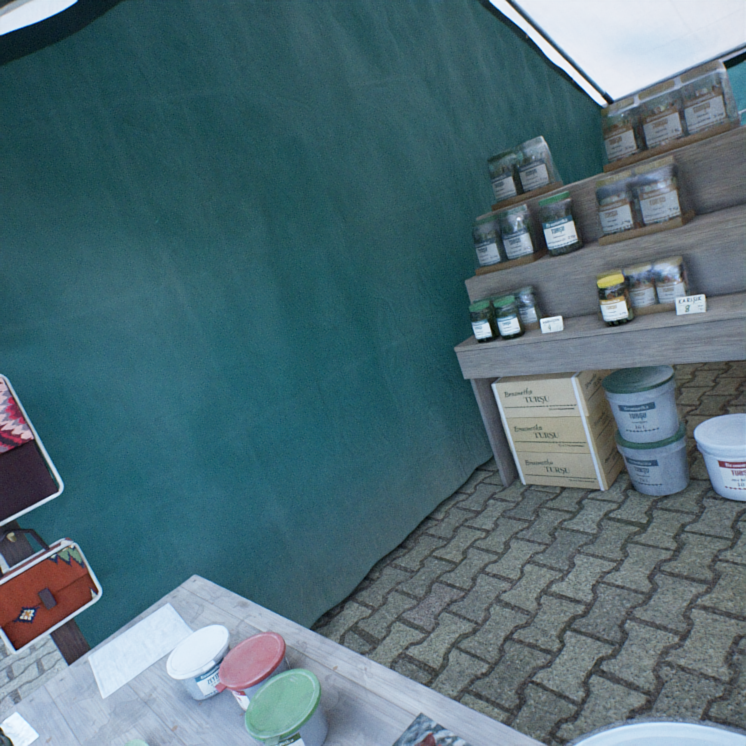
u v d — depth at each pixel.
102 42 1.628
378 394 2.345
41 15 1.761
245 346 1.933
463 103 2.901
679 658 1.443
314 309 2.158
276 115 2.082
